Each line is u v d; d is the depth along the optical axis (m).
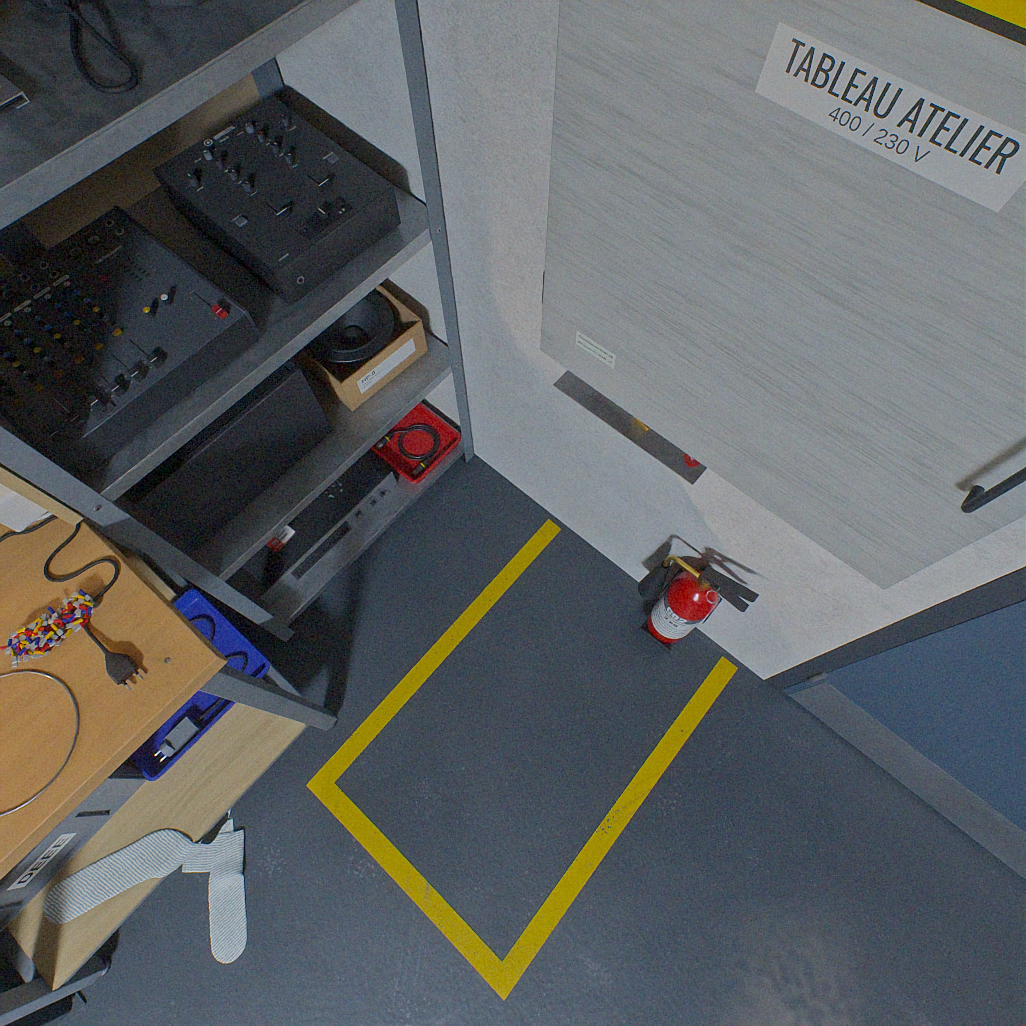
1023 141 0.442
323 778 1.724
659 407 0.935
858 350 0.640
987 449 0.625
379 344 1.504
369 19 1.005
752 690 1.811
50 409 0.984
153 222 1.222
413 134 1.128
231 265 1.183
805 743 1.758
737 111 0.553
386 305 1.548
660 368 0.868
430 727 1.773
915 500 0.732
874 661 1.357
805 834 1.674
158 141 1.284
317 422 1.463
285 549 1.777
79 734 0.917
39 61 0.745
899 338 0.602
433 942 1.585
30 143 0.697
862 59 0.469
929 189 0.498
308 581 1.832
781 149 0.550
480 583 1.932
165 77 0.738
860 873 1.642
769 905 1.614
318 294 1.158
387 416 1.551
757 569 1.398
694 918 1.603
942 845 1.667
